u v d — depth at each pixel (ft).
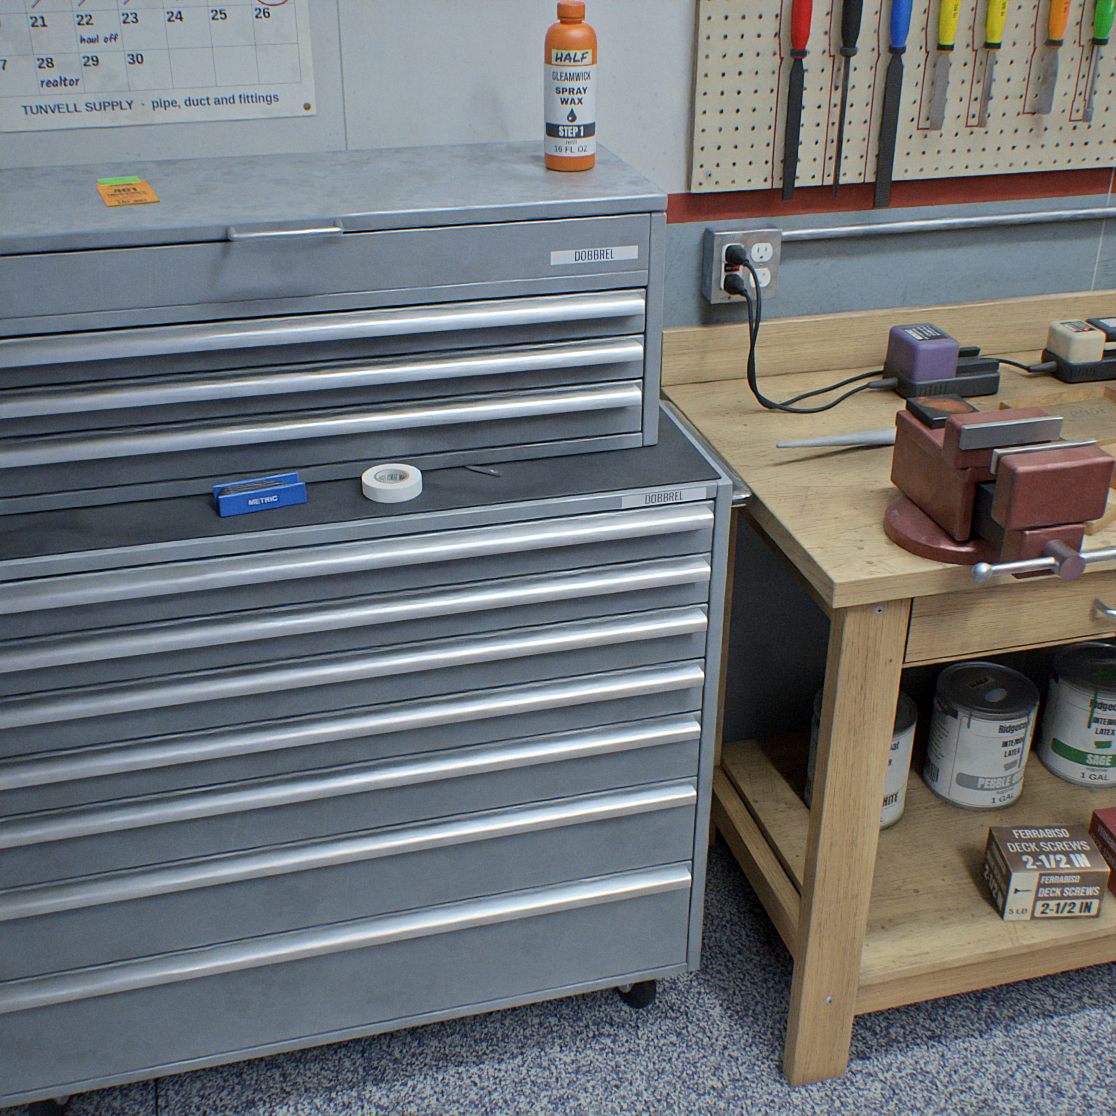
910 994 7.030
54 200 5.551
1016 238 7.589
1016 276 7.696
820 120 6.913
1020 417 5.467
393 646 5.876
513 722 6.206
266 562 5.494
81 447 5.457
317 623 5.616
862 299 7.513
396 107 6.442
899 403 7.174
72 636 5.475
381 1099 7.023
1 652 5.376
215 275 5.386
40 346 5.272
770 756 8.421
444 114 6.512
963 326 7.664
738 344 7.357
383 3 6.227
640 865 6.781
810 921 6.590
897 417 5.975
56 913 6.034
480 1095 7.048
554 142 5.953
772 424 6.929
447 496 5.771
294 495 5.673
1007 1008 7.570
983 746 7.785
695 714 6.451
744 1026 7.450
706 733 6.519
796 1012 6.898
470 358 5.747
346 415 5.730
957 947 7.043
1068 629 6.187
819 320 7.418
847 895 6.571
